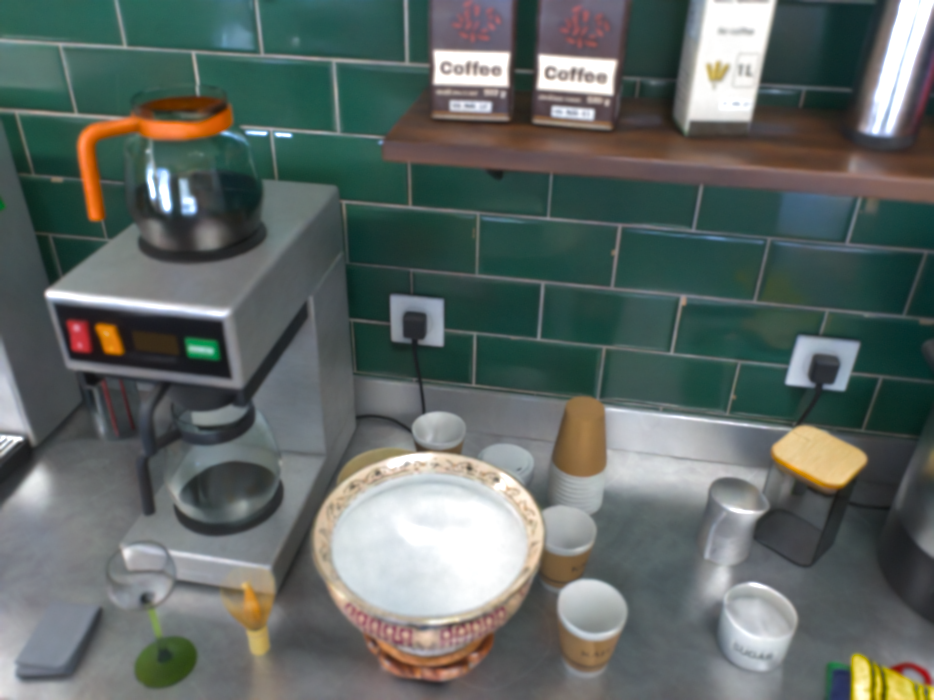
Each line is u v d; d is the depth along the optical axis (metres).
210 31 1.082
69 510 1.176
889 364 1.160
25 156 1.238
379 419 1.366
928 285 1.088
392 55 1.056
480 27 0.865
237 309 0.828
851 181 0.801
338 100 1.103
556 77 0.878
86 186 0.845
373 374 1.340
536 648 0.987
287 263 0.950
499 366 1.283
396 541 1.010
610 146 0.858
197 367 0.857
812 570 1.099
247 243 0.936
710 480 1.251
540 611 1.034
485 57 0.881
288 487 1.136
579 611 0.978
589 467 1.134
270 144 1.155
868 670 0.912
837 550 1.131
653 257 1.139
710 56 0.839
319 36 1.060
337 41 1.059
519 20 1.005
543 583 1.065
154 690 0.931
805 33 0.955
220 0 1.058
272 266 0.908
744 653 0.953
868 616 1.035
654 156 0.833
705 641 0.999
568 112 0.895
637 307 1.185
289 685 0.939
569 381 1.275
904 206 1.040
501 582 0.953
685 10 0.965
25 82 1.171
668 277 1.151
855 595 1.064
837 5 0.934
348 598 0.816
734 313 1.162
